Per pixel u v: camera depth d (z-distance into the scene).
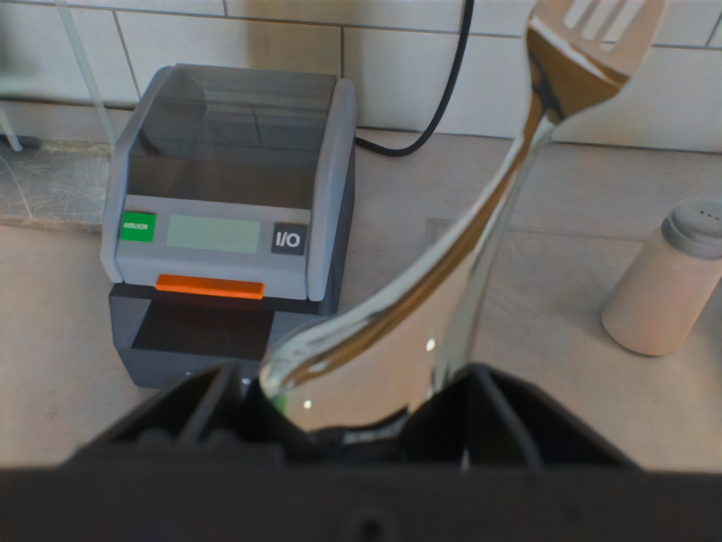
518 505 0.058
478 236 0.124
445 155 0.555
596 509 0.058
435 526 0.055
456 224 0.129
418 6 0.488
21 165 0.527
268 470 0.060
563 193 0.522
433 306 0.116
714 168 0.549
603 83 0.159
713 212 0.344
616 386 0.392
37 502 0.056
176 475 0.059
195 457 0.065
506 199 0.130
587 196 0.520
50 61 0.563
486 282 0.124
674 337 0.389
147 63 0.554
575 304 0.438
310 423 0.108
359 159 0.549
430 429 0.111
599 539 0.055
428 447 0.110
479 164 0.547
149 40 0.536
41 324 0.418
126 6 0.514
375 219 0.496
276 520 0.055
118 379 0.389
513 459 0.096
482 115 0.558
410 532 0.055
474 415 0.124
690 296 0.361
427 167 0.543
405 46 0.515
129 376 0.391
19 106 0.594
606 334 0.420
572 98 0.154
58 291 0.438
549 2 0.161
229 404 0.119
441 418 0.112
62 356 0.401
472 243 0.123
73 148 0.541
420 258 0.126
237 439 0.069
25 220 0.471
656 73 0.511
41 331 0.414
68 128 0.571
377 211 0.502
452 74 0.487
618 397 0.387
